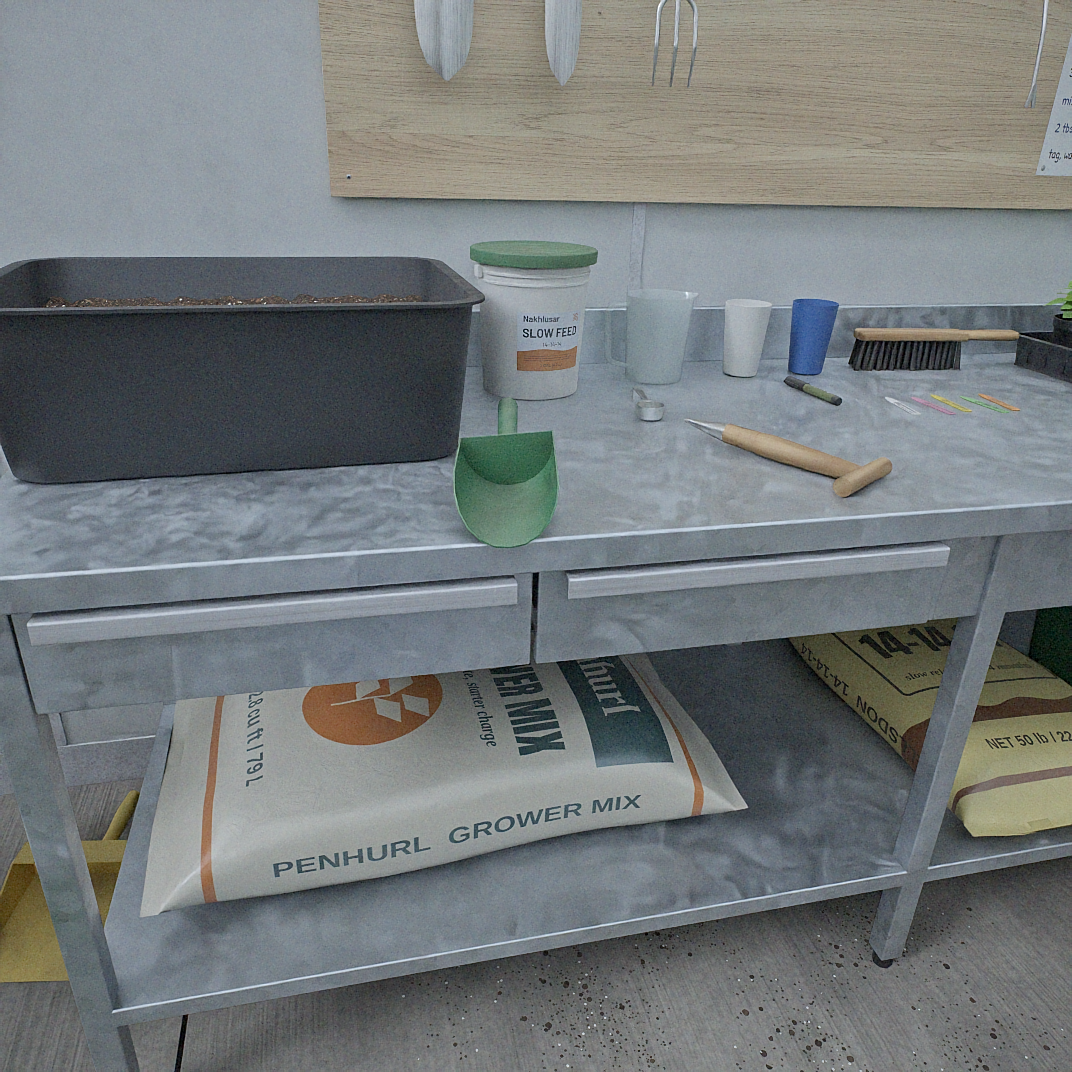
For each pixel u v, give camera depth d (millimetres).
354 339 974
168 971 1107
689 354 1614
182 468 997
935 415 1337
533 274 1253
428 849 1221
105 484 976
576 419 1260
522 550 878
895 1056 1261
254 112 1311
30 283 1161
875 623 1070
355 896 1225
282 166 1350
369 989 1334
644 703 1376
